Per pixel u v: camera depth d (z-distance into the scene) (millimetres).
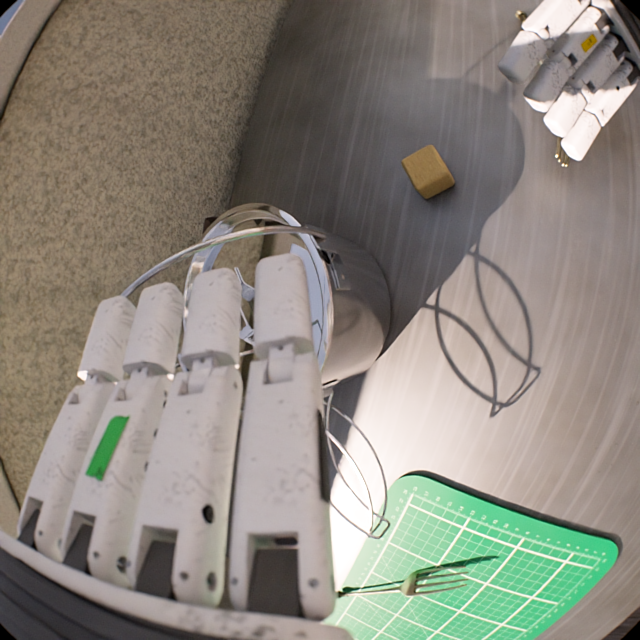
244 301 193
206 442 54
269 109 287
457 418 199
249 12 263
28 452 213
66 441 57
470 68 171
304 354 71
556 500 153
